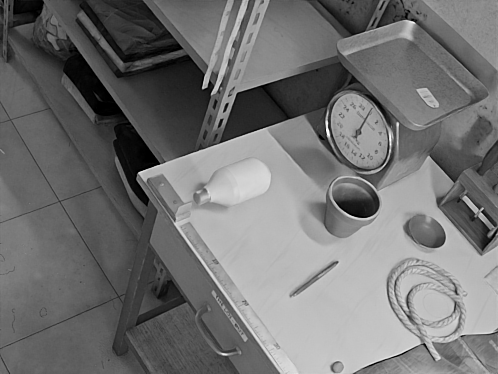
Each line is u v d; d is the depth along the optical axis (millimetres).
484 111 1511
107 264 2202
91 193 2358
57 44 2423
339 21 1782
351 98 1483
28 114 2506
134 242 2279
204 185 1445
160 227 1486
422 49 1527
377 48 1486
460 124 1577
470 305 1420
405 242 1485
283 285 1339
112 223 2304
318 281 1365
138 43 1924
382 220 1508
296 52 1636
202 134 1635
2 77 2588
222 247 1359
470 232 1535
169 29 1609
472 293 1442
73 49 2442
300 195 1494
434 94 1435
